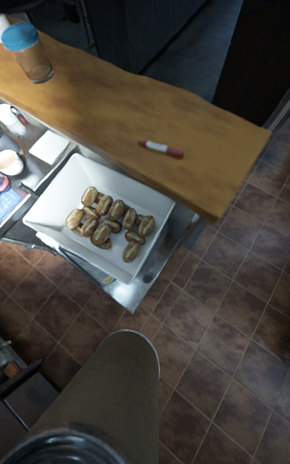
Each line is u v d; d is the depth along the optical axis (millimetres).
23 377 1117
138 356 989
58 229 768
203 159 404
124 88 488
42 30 2570
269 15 1037
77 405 568
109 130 446
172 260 1470
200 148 414
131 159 416
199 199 375
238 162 396
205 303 1358
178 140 424
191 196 378
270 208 1556
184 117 445
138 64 2000
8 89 515
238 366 1226
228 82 1449
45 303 1426
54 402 648
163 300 1381
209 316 1329
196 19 2435
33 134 788
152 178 398
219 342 1275
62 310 1403
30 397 1050
